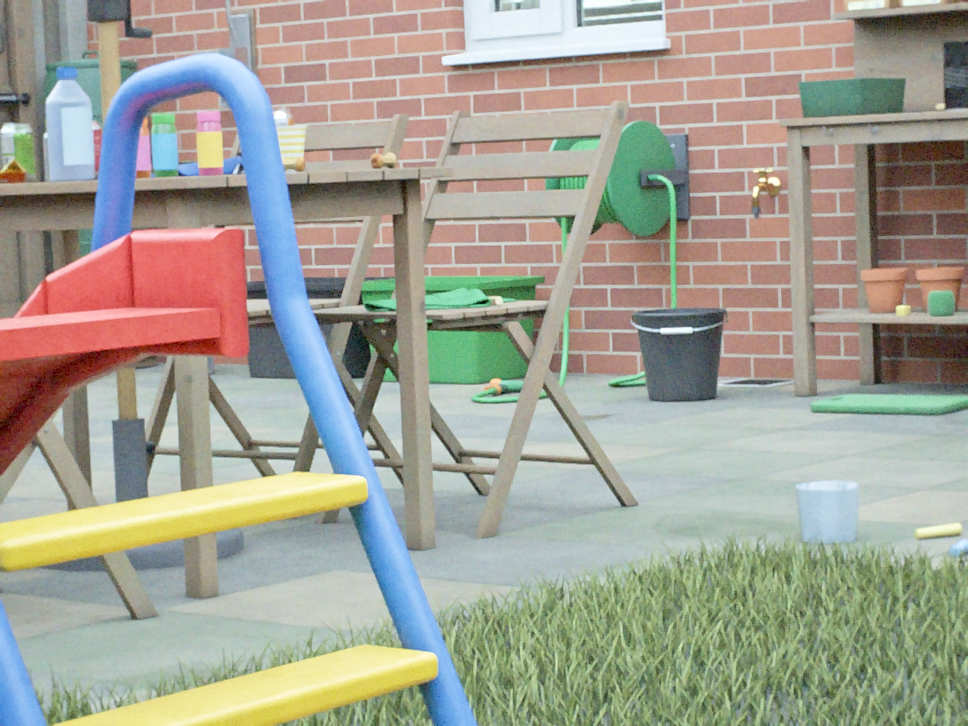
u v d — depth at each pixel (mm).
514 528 4948
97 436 7079
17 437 2428
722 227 8079
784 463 5816
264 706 1988
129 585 4068
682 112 8140
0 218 4526
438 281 8752
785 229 7929
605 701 3289
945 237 7572
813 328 7396
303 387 2235
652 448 6224
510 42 8646
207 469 4265
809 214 7368
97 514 2006
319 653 3419
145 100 2339
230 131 9448
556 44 8521
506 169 5229
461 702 2168
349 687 2065
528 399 4915
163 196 4253
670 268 8222
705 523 4912
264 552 4766
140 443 4781
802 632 3567
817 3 7785
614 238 8356
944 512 4925
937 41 7488
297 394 8161
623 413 7121
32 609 4228
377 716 3211
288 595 4263
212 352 2239
